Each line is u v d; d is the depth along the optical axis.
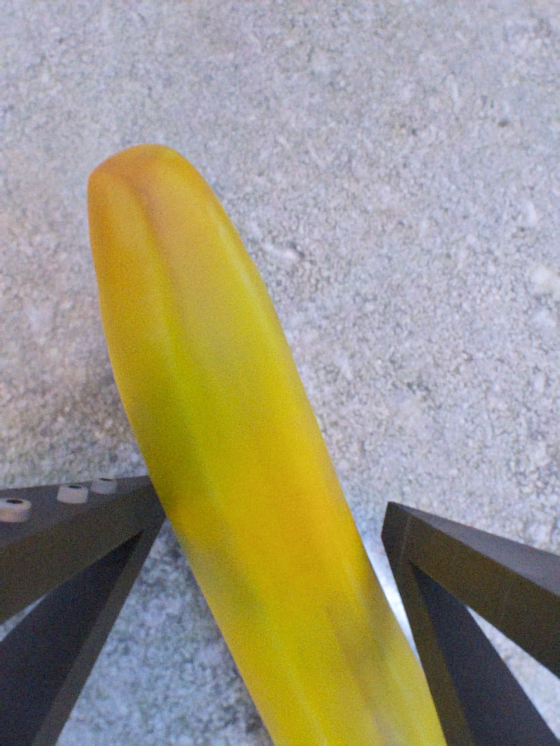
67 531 0.073
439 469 0.156
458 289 0.167
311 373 0.155
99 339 0.146
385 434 0.155
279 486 0.093
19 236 0.147
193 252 0.076
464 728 0.083
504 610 0.076
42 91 0.155
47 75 0.156
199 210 0.076
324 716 0.104
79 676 0.087
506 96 0.181
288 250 0.160
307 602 0.101
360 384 0.156
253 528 0.094
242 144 0.163
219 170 0.160
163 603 0.138
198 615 0.139
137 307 0.078
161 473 0.097
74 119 0.155
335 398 0.155
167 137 0.159
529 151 0.179
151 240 0.074
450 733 0.087
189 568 0.141
